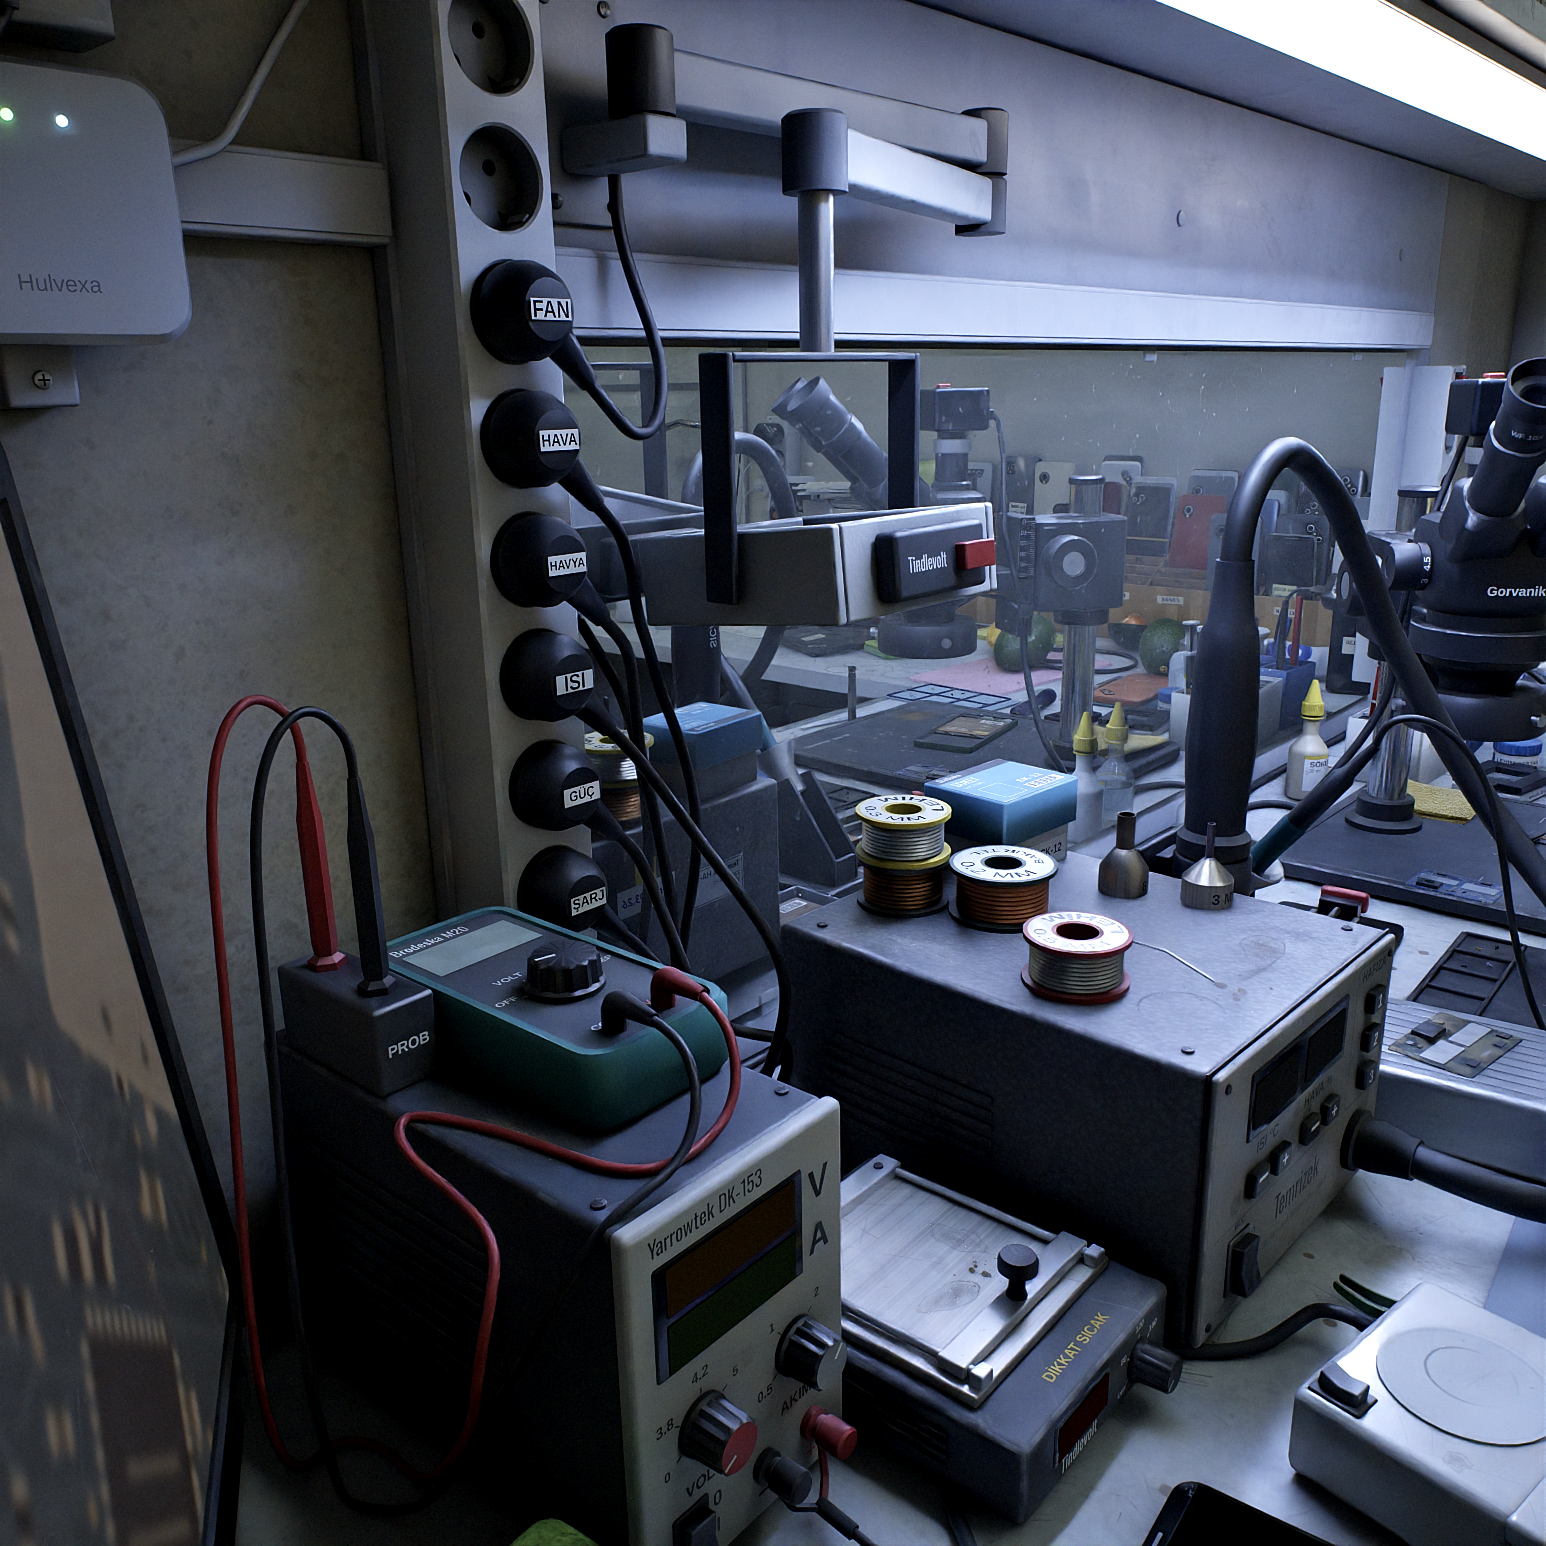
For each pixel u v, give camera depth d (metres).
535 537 0.546
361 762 0.585
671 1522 0.432
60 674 0.442
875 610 0.566
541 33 0.570
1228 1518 0.463
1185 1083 0.520
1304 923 0.652
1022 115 0.846
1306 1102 0.589
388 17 0.512
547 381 0.561
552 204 0.588
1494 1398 0.475
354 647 0.573
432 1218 0.466
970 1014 0.590
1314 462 0.733
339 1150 0.501
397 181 0.531
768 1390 0.462
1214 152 1.043
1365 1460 0.464
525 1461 0.461
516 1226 0.430
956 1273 0.541
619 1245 0.393
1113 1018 0.560
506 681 0.571
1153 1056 0.530
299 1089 0.512
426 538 0.573
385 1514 0.482
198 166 0.474
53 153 0.413
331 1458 0.457
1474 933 0.952
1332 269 1.255
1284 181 1.145
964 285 0.803
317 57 0.516
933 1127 0.621
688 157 0.648
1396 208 1.349
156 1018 0.479
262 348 0.520
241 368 0.516
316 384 0.539
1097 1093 0.551
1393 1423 0.466
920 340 0.784
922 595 0.571
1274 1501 0.483
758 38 0.668
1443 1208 0.650
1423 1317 0.517
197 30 0.482
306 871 0.491
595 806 0.590
